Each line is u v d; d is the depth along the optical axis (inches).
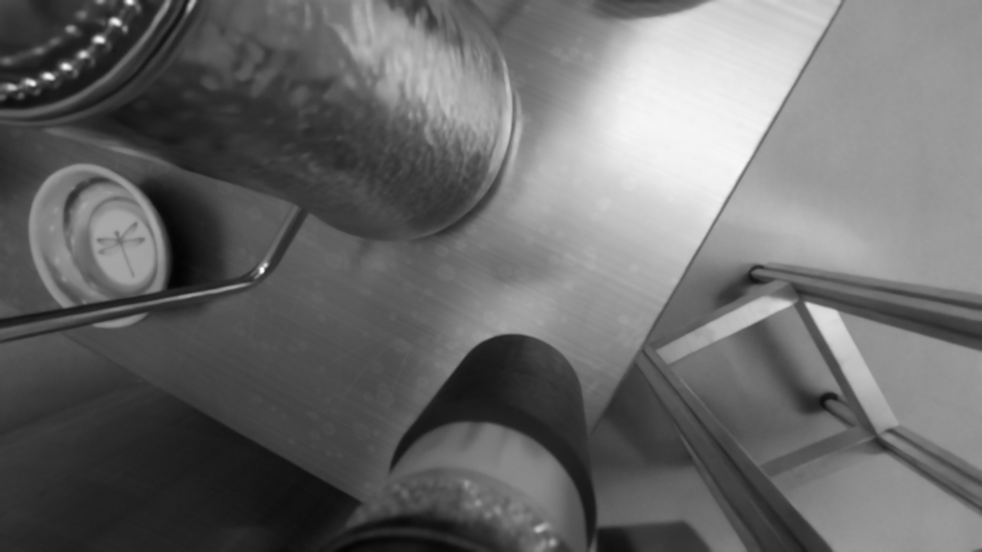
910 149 25.81
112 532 9.94
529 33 7.05
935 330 15.19
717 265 28.95
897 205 26.44
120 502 10.78
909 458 21.91
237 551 10.52
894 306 16.53
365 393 8.82
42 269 8.68
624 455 32.52
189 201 8.79
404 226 6.27
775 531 11.02
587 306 7.67
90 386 27.61
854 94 25.84
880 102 25.68
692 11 6.58
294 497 12.71
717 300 29.34
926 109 25.32
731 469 13.77
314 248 8.46
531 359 2.27
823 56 25.79
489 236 7.77
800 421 29.74
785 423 29.95
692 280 29.41
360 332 8.60
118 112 2.18
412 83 3.79
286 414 9.28
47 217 8.61
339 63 2.87
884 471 29.31
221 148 2.86
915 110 25.43
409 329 8.39
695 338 24.83
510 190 7.56
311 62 2.67
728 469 13.84
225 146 2.85
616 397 31.84
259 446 14.17
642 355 26.10
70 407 26.90
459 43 4.61
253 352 9.15
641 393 31.45
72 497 10.67
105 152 8.95
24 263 9.88
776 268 26.10
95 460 12.15
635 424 31.94
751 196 27.84
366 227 6.15
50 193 8.38
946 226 26.17
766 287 24.51
